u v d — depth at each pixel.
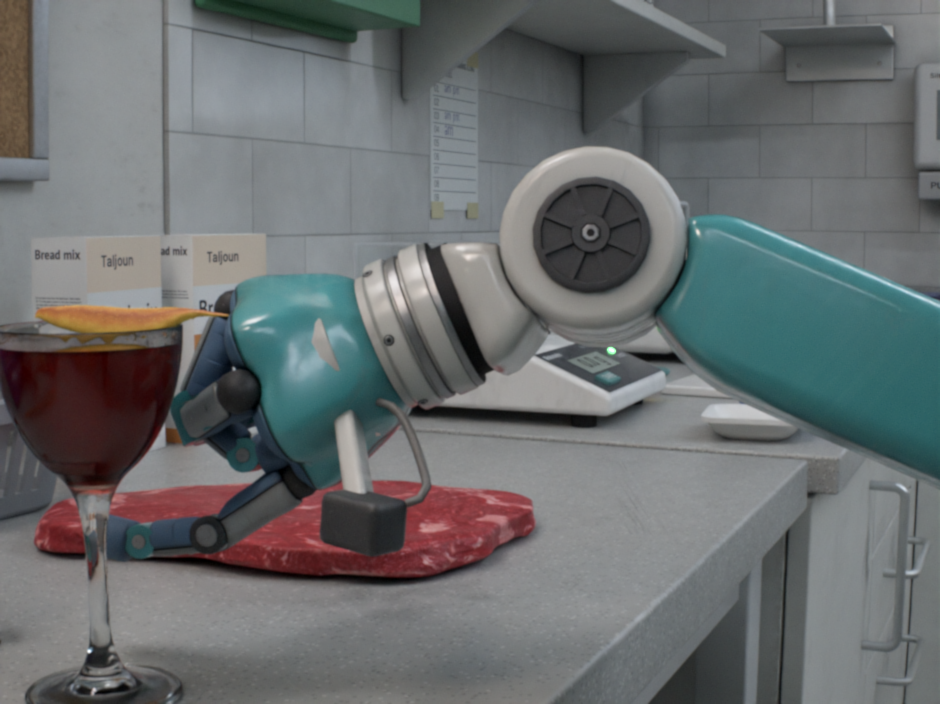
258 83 1.307
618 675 0.539
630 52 2.123
